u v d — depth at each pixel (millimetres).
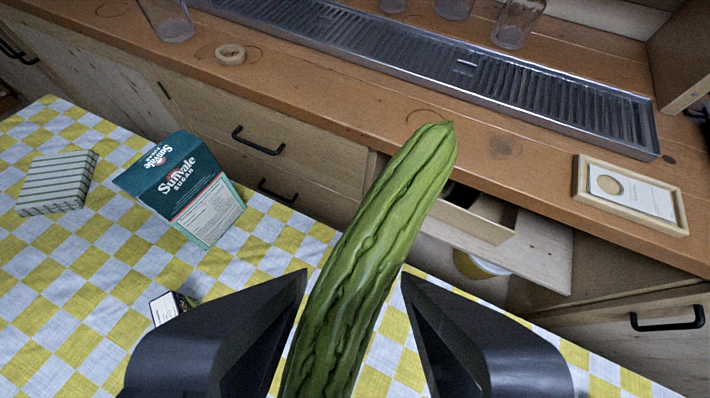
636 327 550
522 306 895
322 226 455
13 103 1457
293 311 119
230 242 432
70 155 469
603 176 439
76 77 861
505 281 1044
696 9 556
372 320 125
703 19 528
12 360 339
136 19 590
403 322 389
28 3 598
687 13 575
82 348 350
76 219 435
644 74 604
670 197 426
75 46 698
